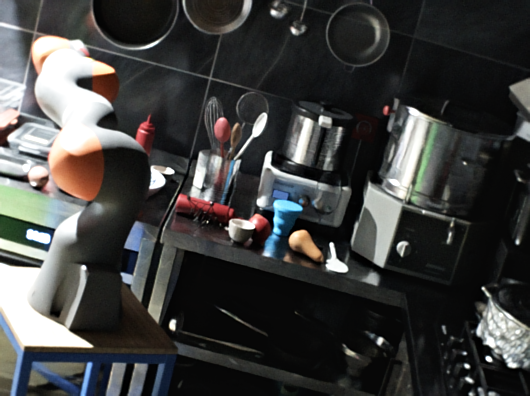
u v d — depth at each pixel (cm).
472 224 326.9
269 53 363.3
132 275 324.8
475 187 326.4
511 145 354.1
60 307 263.4
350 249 345.5
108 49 366.5
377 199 332.6
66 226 263.8
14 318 257.2
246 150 372.8
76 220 264.4
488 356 284.2
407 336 292.8
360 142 366.7
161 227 326.9
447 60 359.8
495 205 358.2
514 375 270.1
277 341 346.4
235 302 354.7
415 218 326.4
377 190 333.8
